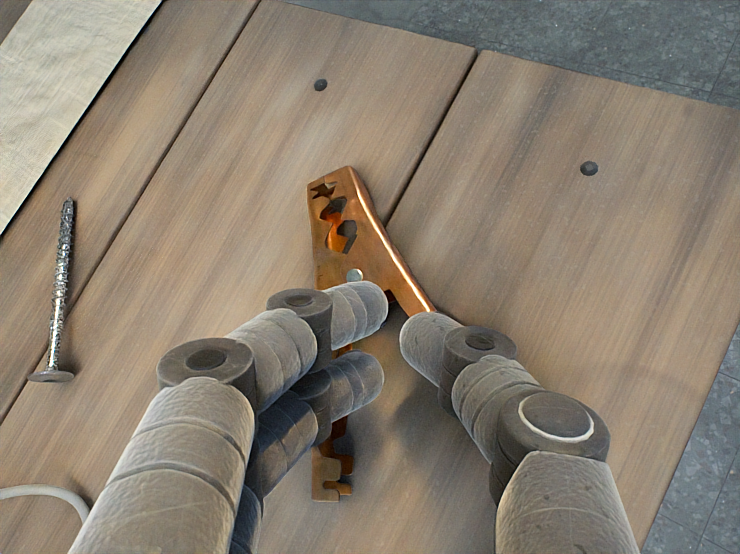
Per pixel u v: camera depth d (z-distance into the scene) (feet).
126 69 1.123
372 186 0.853
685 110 0.733
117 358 0.907
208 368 0.381
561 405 0.406
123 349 0.909
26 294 1.017
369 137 0.883
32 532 0.856
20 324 0.998
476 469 0.678
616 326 0.678
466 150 0.818
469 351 0.513
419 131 0.856
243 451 0.339
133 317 0.922
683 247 0.681
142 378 0.879
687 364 0.640
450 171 0.816
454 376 0.517
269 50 1.013
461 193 0.799
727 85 3.620
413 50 0.908
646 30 3.923
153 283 0.931
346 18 0.977
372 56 0.932
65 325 0.965
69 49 1.179
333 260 0.743
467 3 4.498
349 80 0.932
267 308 0.494
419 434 0.713
